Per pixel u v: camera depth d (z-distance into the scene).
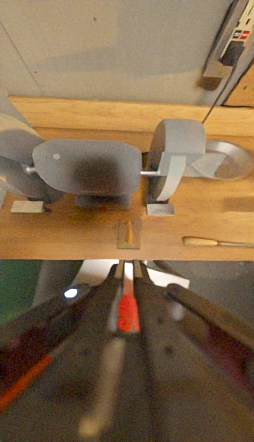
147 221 0.319
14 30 0.225
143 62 0.264
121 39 0.234
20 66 0.273
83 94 0.325
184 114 0.361
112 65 0.269
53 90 0.317
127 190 0.206
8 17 0.212
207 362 0.907
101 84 0.303
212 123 0.388
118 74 0.284
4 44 0.242
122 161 0.161
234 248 0.305
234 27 0.198
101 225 0.311
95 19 0.212
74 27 0.221
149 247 0.298
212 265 1.128
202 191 0.354
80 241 0.296
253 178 0.376
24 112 0.362
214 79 0.291
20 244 0.289
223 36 0.207
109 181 0.178
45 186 0.247
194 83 0.299
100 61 0.263
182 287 0.066
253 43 0.236
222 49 0.222
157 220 0.321
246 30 0.201
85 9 0.203
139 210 0.328
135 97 0.331
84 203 0.273
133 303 0.330
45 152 0.155
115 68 0.274
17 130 0.169
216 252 0.300
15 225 0.303
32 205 0.217
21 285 0.862
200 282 1.078
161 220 0.321
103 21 0.214
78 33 0.227
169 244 0.302
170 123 0.131
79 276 0.366
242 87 0.291
